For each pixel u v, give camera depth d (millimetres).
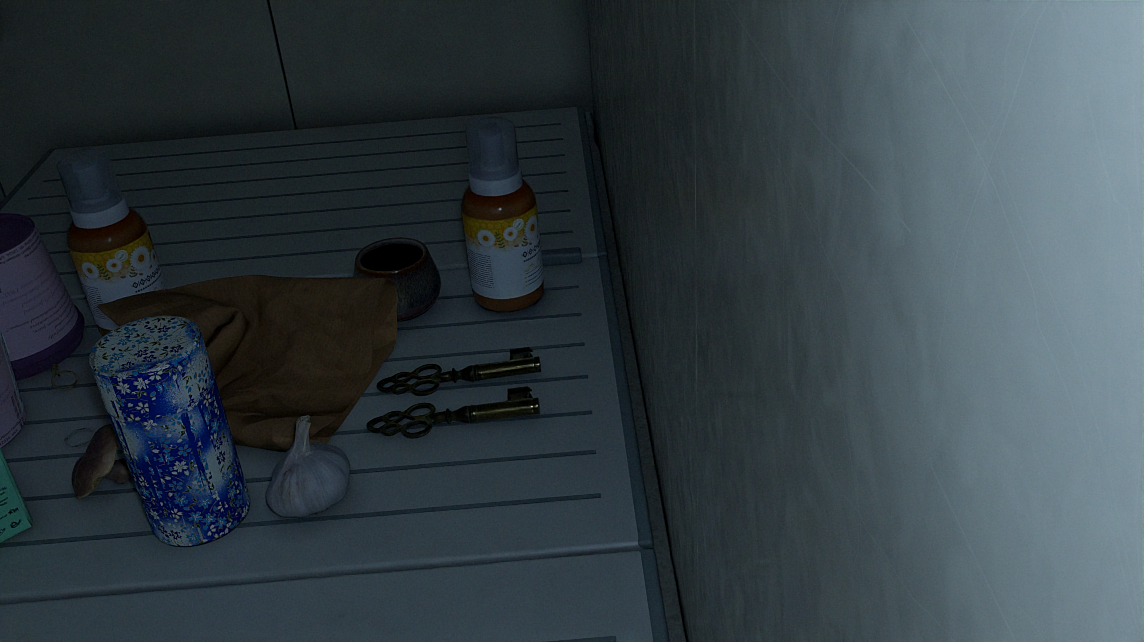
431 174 1232
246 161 1300
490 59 1364
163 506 718
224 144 1350
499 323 953
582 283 1002
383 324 939
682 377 562
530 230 929
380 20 1331
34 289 910
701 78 404
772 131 283
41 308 918
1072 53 119
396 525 742
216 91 1369
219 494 729
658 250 639
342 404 861
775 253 292
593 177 1196
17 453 840
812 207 246
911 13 169
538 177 1206
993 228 144
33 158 1404
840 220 222
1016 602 147
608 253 1076
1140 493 112
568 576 691
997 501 151
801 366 271
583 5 1334
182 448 697
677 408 602
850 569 238
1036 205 131
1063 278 125
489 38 1350
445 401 860
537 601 675
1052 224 127
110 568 725
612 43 905
